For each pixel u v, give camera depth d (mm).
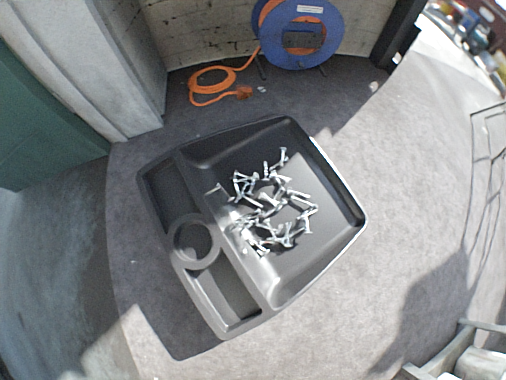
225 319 329
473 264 416
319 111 562
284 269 435
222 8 417
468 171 528
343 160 517
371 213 476
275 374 358
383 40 529
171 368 353
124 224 460
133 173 500
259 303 313
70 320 359
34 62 143
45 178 483
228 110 557
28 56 119
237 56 633
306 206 477
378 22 470
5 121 175
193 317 402
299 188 489
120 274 422
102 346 349
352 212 473
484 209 480
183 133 535
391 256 443
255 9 417
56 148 373
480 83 857
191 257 362
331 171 491
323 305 413
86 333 354
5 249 387
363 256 445
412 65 702
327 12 349
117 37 253
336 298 417
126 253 439
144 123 495
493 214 472
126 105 402
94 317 376
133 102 403
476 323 262
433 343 346
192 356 369
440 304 389
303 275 397
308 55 510
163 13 375
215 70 611
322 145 528
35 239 425
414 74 676
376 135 546
